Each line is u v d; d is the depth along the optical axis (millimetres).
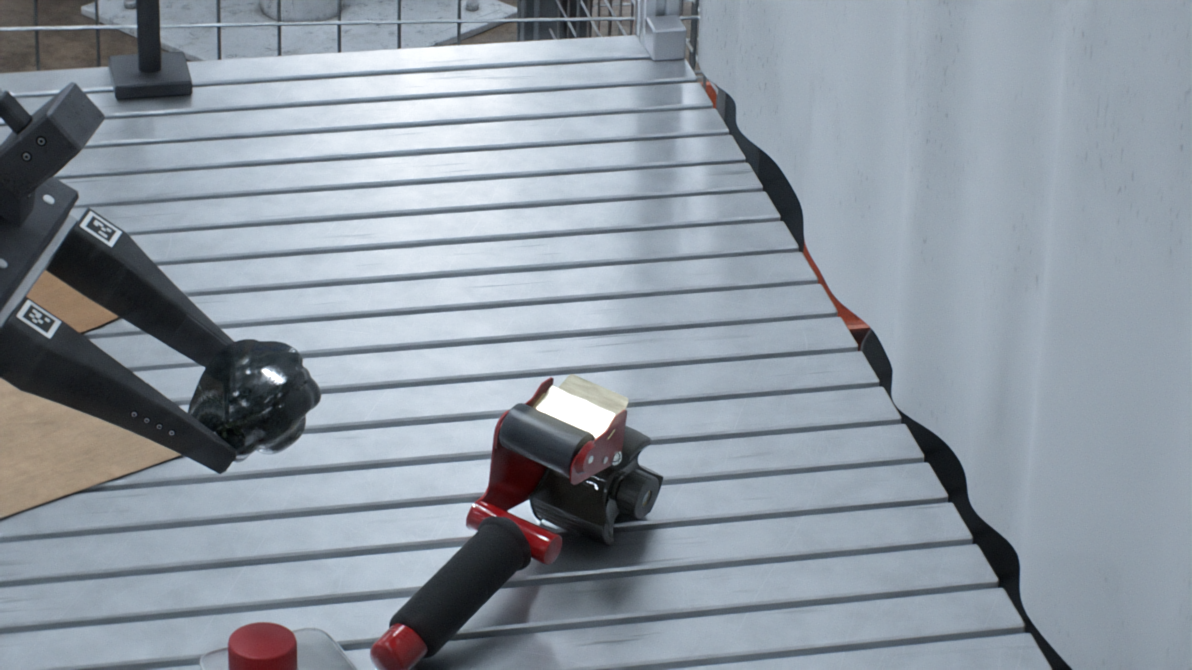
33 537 2012
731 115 2834
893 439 2140
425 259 2344
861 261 2271
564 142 2526
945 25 2045
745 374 2211
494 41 4689
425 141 2516
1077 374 1860
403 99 2591
